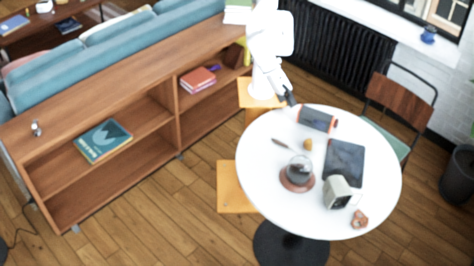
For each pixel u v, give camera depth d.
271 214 1.304
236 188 2.271
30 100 1.783
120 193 2.172
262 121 1.674
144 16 2.267
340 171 1.439
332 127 1.643
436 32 2.242
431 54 2.070
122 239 2.000
